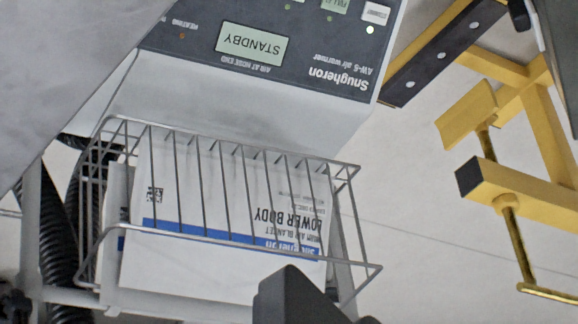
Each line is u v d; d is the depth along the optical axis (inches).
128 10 20.28
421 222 92.28
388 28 51.54
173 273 44.77
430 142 83.49
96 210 53.09
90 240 42.50
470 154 85.55
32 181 46.50
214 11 47.77
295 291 5.70
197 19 47.52
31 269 43.32
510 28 74.61
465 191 64.07
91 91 21.87
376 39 51.39
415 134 82.40
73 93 21.84
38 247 44.46
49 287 43.27
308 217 48.21
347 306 50.58
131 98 48.80
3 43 20.46
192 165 46.18
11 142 22.74
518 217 94.12
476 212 92.39
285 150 48.14
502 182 64.39
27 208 45.45
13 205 82.07
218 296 45.62
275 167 48.46
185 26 47.36
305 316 5.61
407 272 98.62
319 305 5.86
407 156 84.46
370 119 80.14
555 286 105.48
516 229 63.19
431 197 89.49
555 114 75.41
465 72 77.56
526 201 65.68
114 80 47.71
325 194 49.35
